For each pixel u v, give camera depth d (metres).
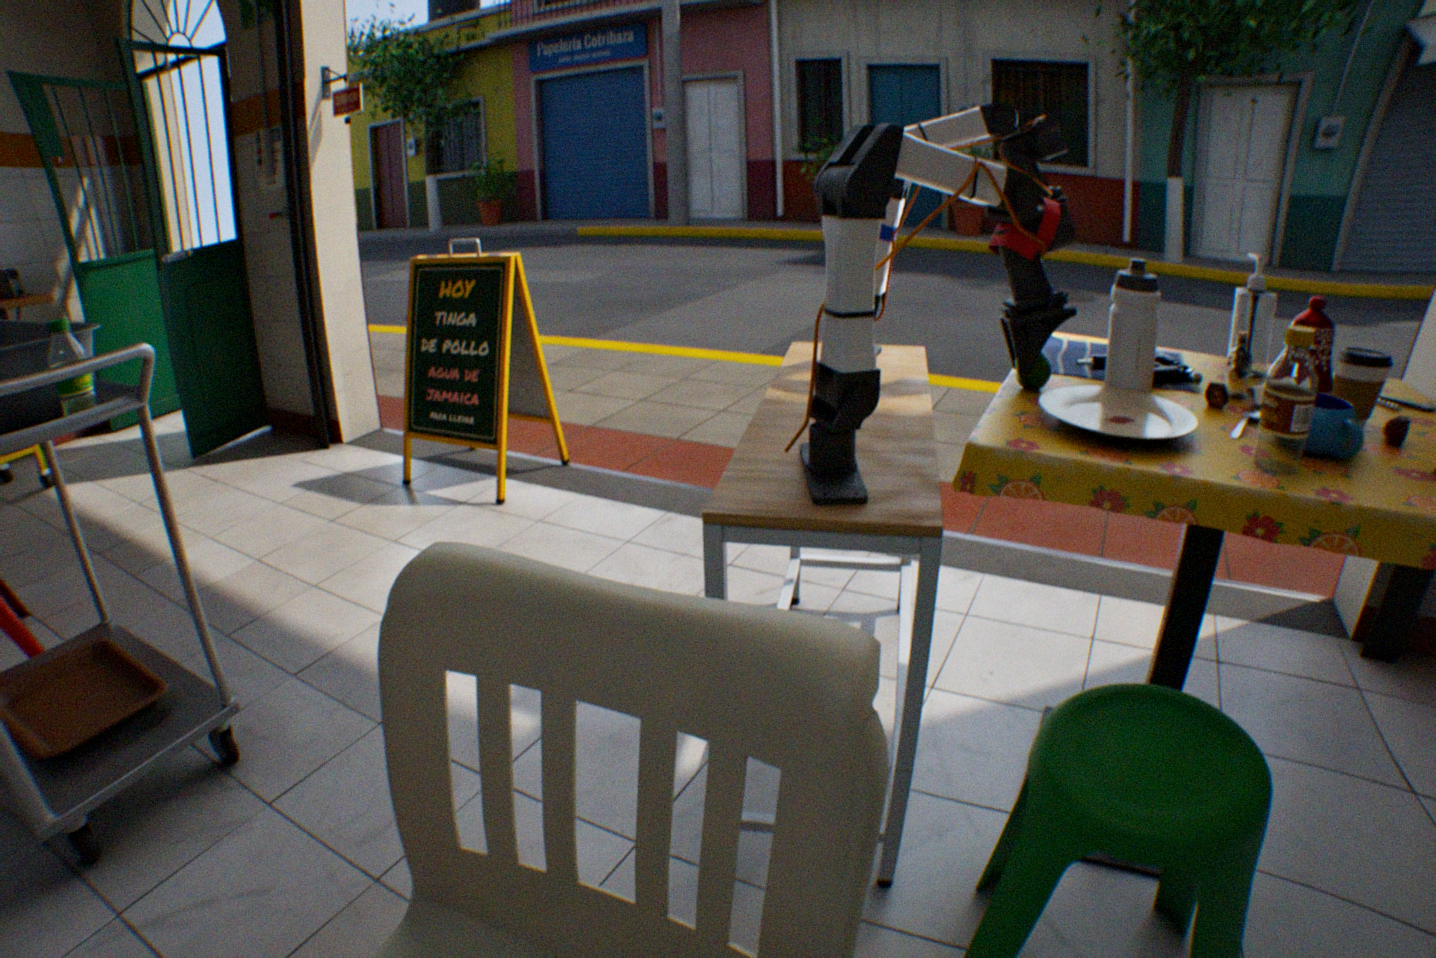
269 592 2.178
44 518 2.709
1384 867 1.130
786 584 1.907
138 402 1.202
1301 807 1.242
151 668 1.545
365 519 2.636
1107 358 1.094
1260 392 1.052
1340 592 1.821
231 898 1.164
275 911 1.147
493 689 0.598
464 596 0.591
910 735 1.090
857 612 2.025
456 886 0.664
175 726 1.367
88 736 1.277
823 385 1.094
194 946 1.074
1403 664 1.594
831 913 0.478
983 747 1.520
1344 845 1.166
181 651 1.873
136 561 2.354
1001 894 0.880
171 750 1.313
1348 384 0.933
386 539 2.497
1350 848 1.161
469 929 0.671
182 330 3.106
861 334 1.047
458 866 0.650
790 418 1.360
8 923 1.127
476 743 1.600
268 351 3.463
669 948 0.582
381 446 3.307
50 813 1.132
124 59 2.620
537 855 1.314
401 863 1.278
